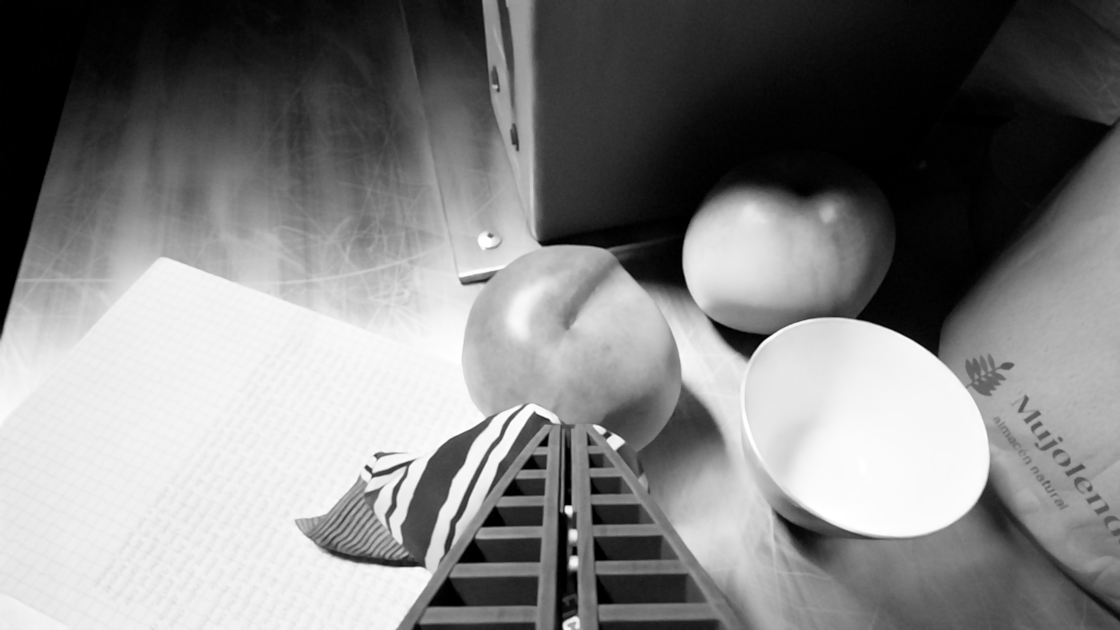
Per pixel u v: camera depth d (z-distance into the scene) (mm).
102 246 316
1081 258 197
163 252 314
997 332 233
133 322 290
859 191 237
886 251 242
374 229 324
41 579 229
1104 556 211
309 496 246
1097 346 192
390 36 418
